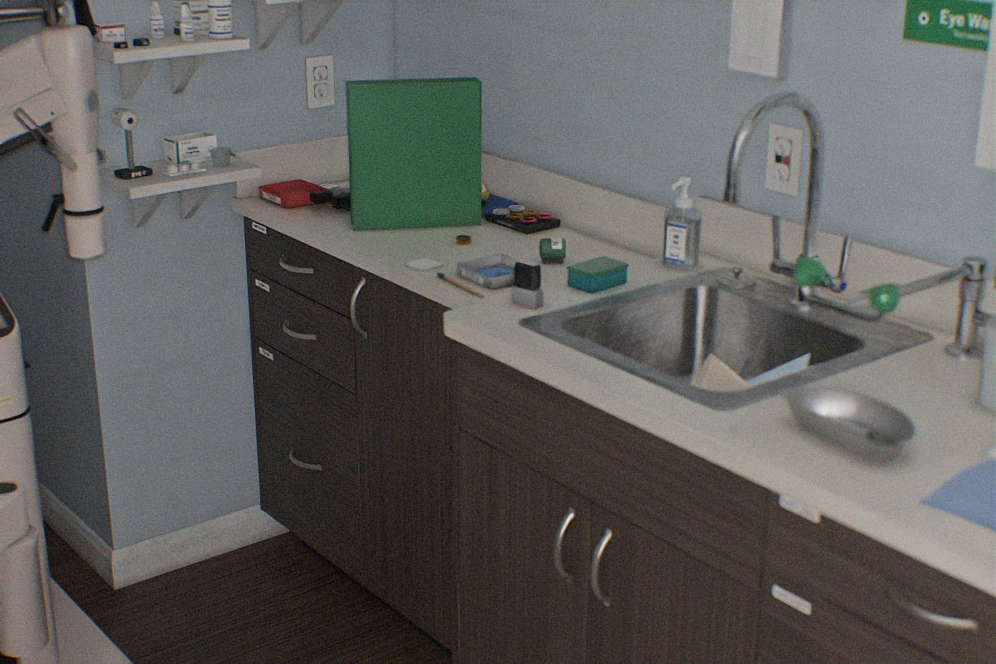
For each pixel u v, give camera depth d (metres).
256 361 3.195
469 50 3.039
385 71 3.269
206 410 3.223
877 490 1.685
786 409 1.910
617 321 2.312
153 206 2.892
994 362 2.077
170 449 3.193
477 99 2.793
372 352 2.782
